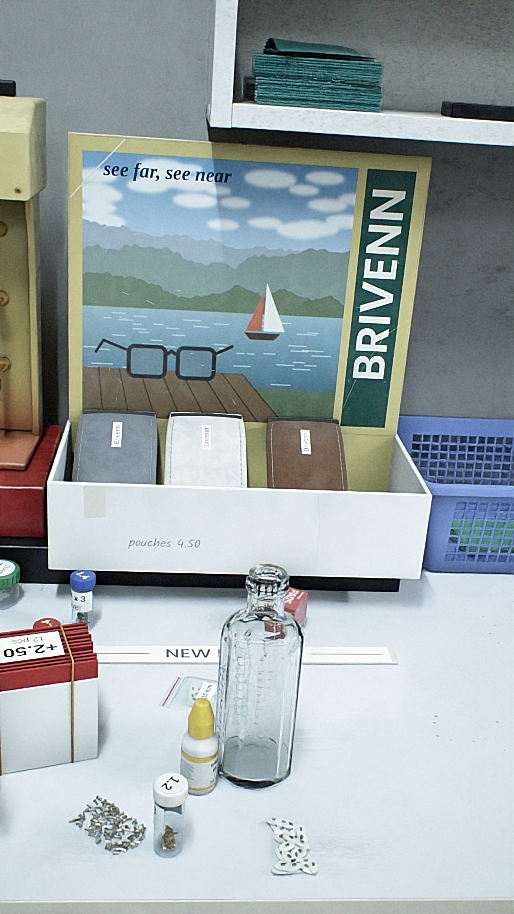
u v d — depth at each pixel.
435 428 1.118
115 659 0.801
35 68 0.973
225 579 0.925
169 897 0.580
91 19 0.960
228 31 0.789
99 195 0.886
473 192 1.050
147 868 0.600
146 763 0.690
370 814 0.657
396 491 0.980
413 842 0.636
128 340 0.939
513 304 1.101
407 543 0.875
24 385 0.982
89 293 0.919
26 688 0.649
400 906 0.592
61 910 0.574
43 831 0.622
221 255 0.915
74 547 0.853
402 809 0.664
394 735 0.738
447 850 0.631
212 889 0.588
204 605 0.897
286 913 0.588
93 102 0.989
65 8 0.954
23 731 0.661
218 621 0.873
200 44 0.975
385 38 0.980
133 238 0.903
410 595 0.941
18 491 0.893
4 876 0.586
